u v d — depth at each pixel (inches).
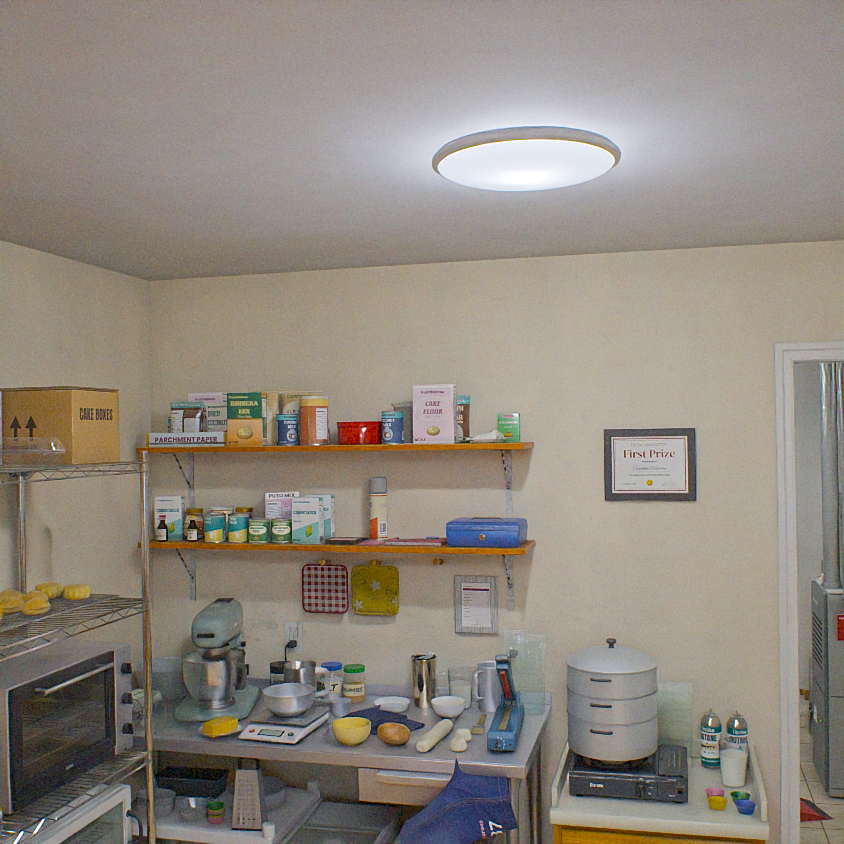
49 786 92.13
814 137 76.64
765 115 71.09
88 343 128.73
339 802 136.03
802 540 235.99
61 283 123.10
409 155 80.63
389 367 134.79
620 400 126.82
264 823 116.35
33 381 117.28
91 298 129.56
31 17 52.09
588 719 110.76
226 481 140.85
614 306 127.13
